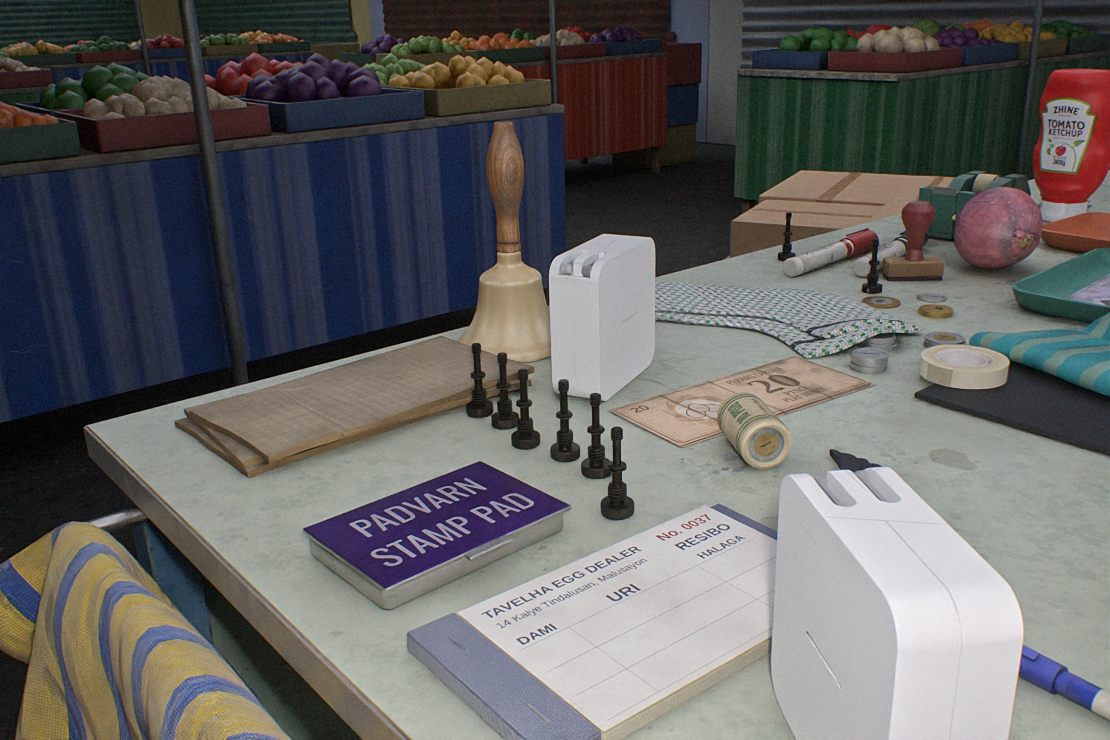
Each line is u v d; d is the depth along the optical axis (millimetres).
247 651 711
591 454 522
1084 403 587
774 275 896
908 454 539
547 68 5609
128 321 2404
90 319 2347
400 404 597
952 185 1044
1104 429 551
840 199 2817
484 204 2986
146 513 540
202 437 579
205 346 2542
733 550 436
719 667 362
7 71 4909
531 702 343
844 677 286
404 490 486
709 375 661
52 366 2318
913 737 260
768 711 348
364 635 397
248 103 2601
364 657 384
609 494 481
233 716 389
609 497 481
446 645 376
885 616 256
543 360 699
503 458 549
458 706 355
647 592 407
